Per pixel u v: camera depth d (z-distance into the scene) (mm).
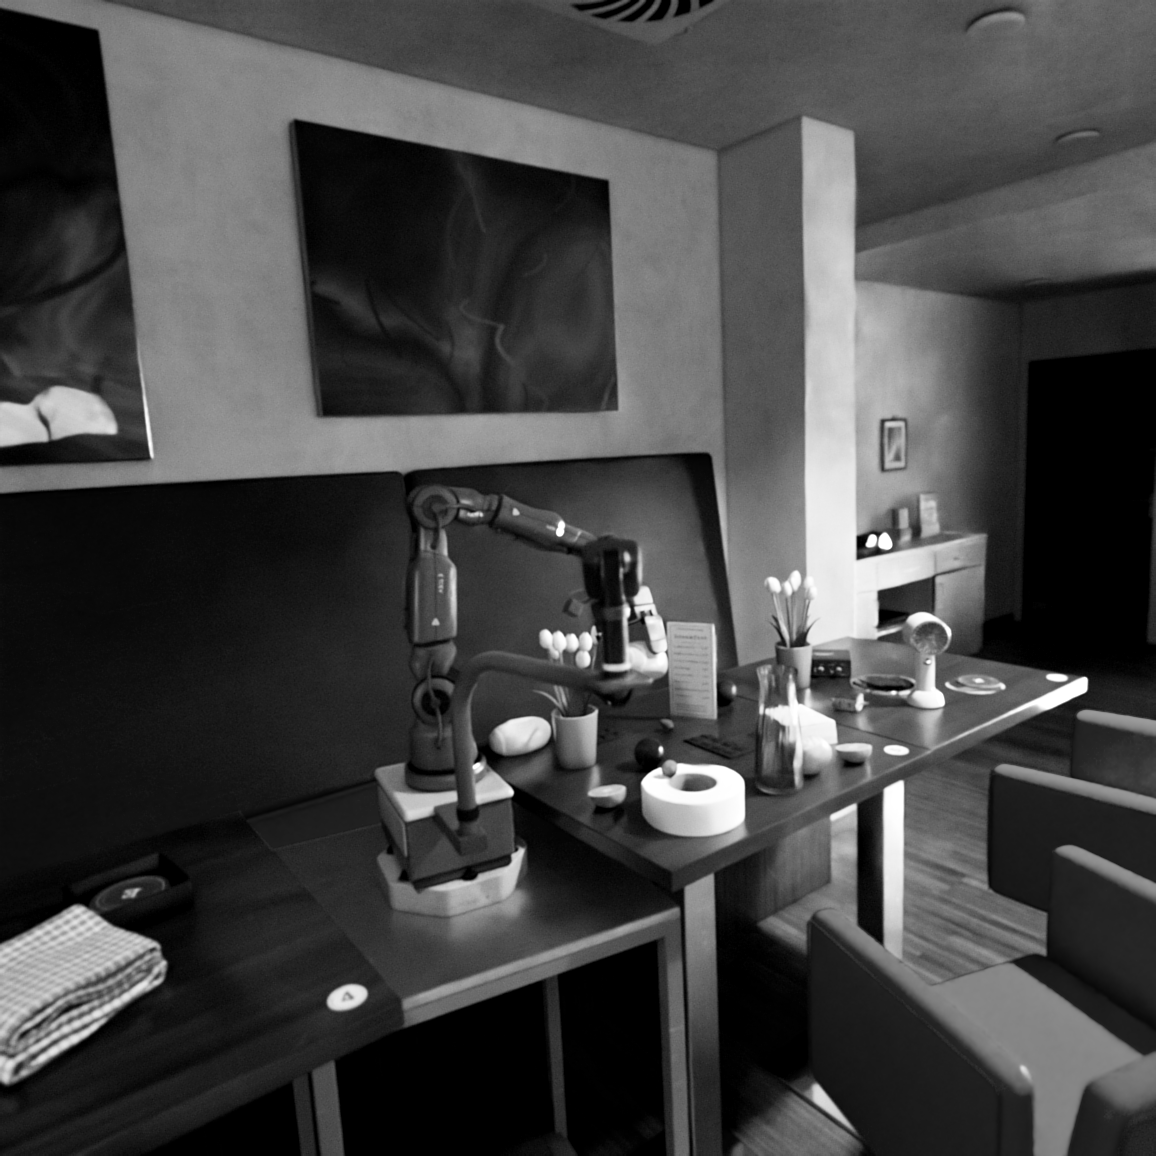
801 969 2563
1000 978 1183
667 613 3048
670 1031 1270
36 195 1899
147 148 2070
